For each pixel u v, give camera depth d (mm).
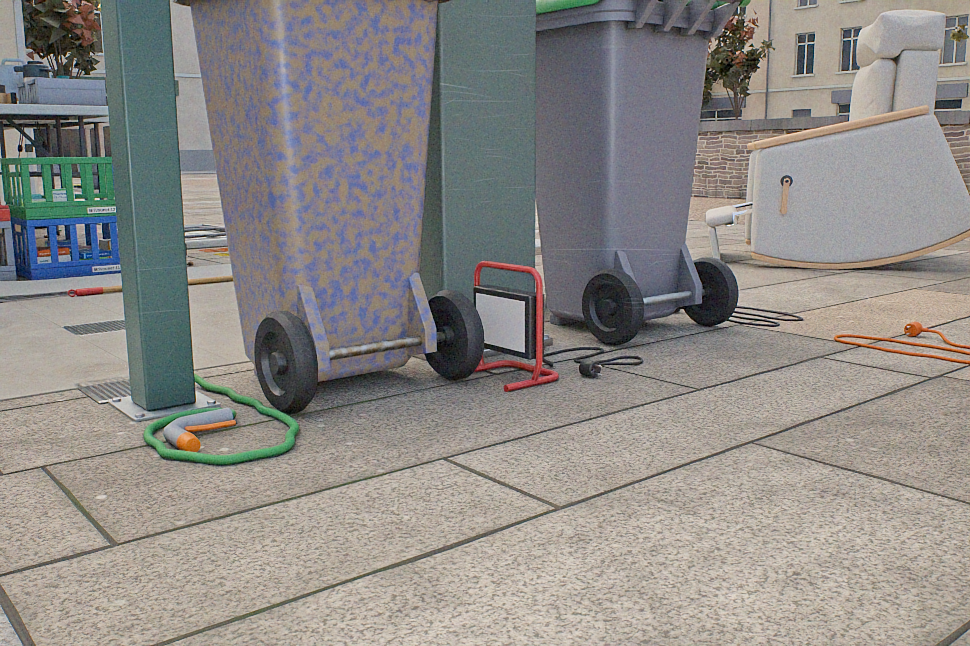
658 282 2491
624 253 2377
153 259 1692
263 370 1760
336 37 1708
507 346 1949
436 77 2050
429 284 2171
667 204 2452
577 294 2479
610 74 2249
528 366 2051
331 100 1727
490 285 2024
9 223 3557
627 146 2307
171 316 1729
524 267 1900
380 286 1882
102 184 4126
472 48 2084
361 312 1864
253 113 1725
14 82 5495
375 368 1928
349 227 1807
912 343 2302
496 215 2199
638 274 2431
